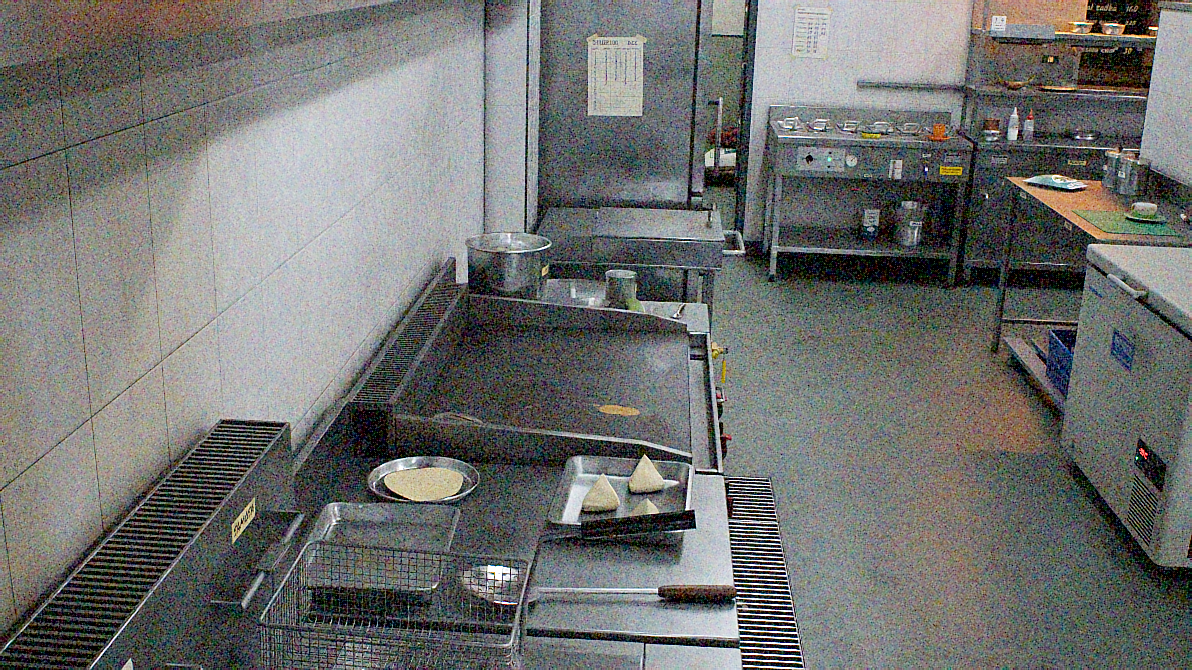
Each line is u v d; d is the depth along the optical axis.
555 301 3.492
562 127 4.783
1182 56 5.312
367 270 2.634
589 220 4.567
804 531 4.069
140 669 1.219
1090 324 4.399
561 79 4.728
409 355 2.665
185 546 1.339
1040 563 3.890
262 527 1.595
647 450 2.378
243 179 1.823
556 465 2.399
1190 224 4.859
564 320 3.254
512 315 3.258
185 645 1.339
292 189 2.069
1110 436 4.154
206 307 1.696
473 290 3.333
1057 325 5.968
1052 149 6.915
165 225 1.540
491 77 4.198
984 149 6.940
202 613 1.388
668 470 2.318
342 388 2.467
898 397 5.353
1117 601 3.664
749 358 5.816
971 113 7.469
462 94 3.757
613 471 2.330
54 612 1.201
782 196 7.691
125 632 1.180
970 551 3.959
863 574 3.792
